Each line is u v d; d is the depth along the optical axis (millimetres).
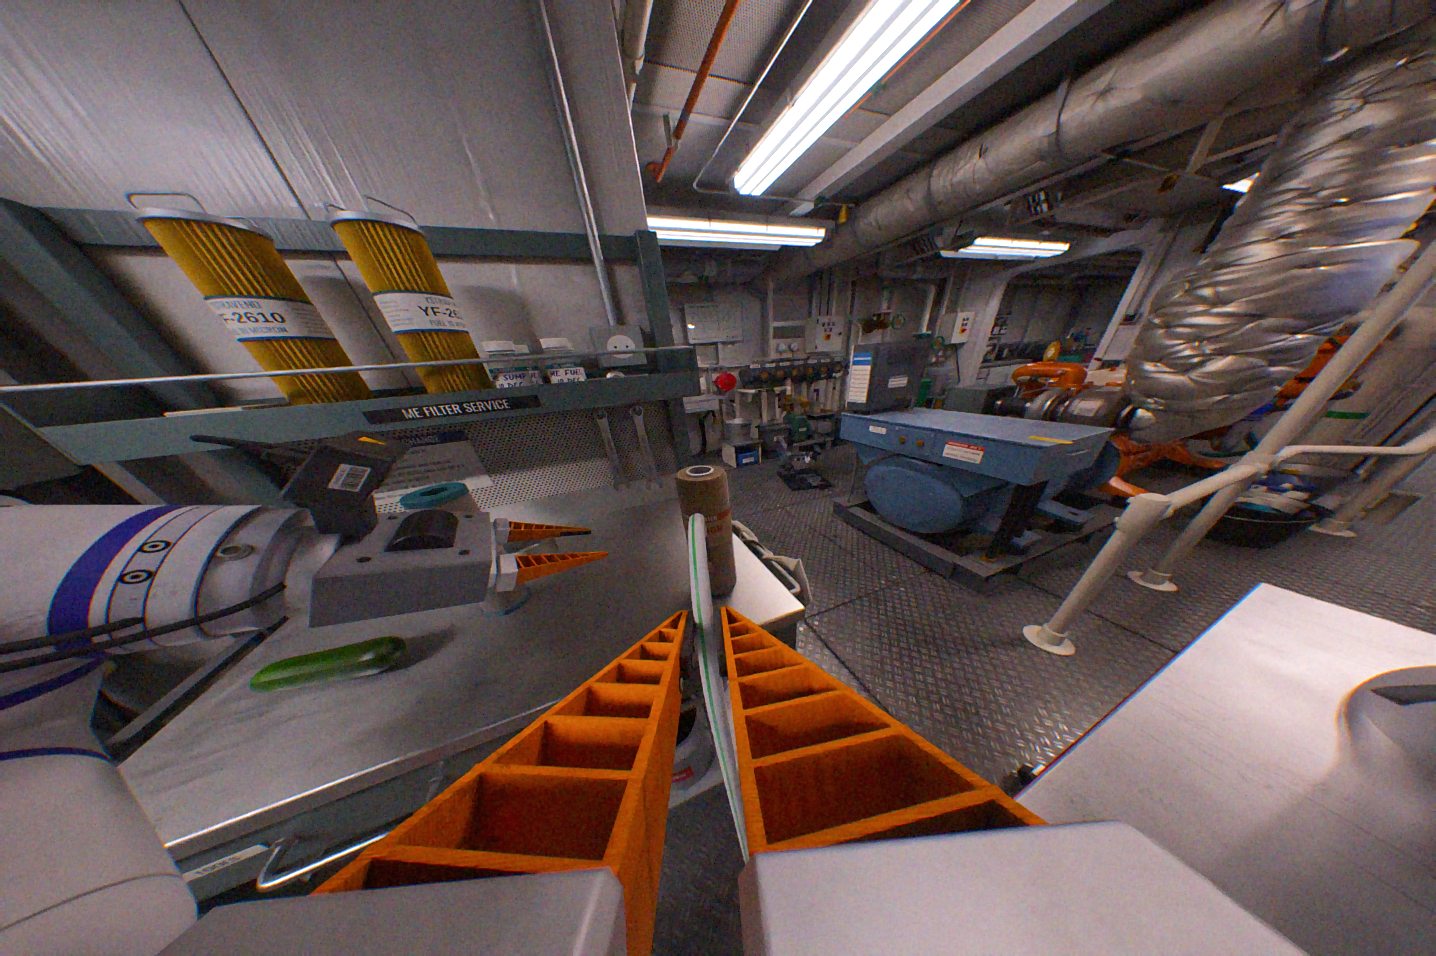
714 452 3528
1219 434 1867
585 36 413
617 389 478
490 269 480
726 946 552
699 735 597
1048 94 1056
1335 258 859
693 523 117
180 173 353
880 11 641
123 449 328
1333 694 264
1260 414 1559
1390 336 1669
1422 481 1847
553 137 443
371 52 362
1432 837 189
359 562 189
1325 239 870
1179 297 1085
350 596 182
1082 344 4417
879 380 1453
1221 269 987
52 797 115
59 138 321
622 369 612
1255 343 991
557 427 602
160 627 143
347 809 300
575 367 468
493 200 449
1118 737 247
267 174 374
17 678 140
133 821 118
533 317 526
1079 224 1995
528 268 496
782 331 3229
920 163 1452
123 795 128
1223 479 899
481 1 373
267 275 342
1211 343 1053
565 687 331
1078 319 4703
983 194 1327
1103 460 1560
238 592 162
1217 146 1331
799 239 1805
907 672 992
